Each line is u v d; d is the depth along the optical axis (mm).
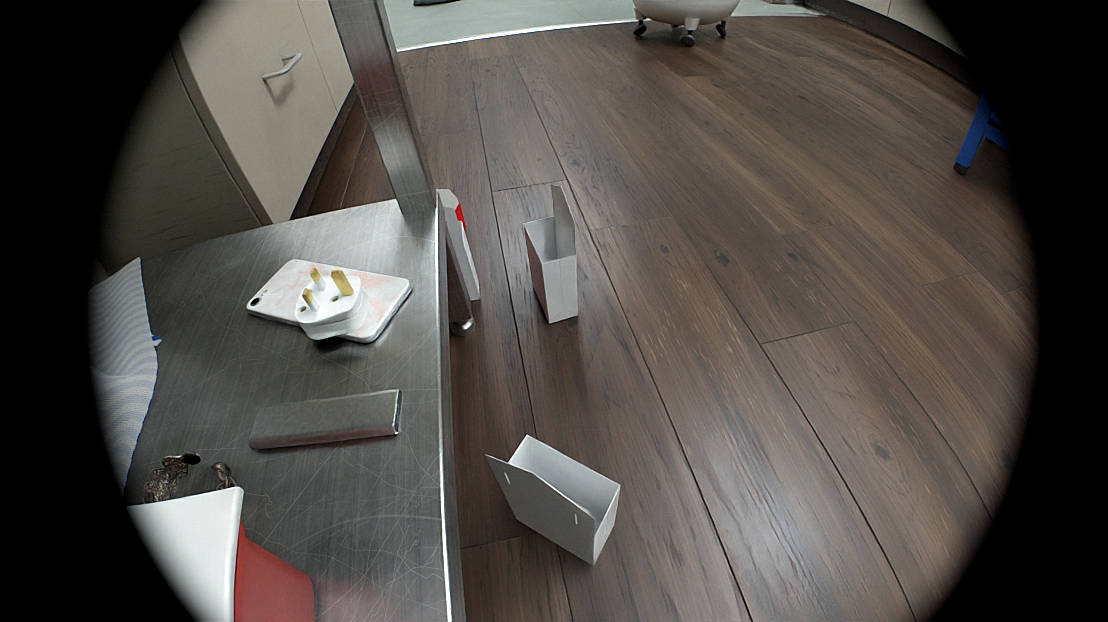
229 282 360
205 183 471
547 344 546
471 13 1999
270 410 255
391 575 198
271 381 283
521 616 345
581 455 443
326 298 297
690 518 393
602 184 802
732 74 1199
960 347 501
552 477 391
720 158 850
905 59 1374
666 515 397
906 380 476
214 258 388
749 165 828
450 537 217
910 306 555
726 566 362
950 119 1002
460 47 1546
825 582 343
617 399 486
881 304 561
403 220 406
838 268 614
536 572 369
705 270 625
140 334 319
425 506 222
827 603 331
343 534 212
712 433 451
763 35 1516
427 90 1227
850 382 481
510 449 452
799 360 508
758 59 1301
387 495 227
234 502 141
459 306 521
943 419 437
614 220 722
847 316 550
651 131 947
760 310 566
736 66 1251
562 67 1293
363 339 297
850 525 374
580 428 464
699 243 668
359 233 396
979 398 448
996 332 512
